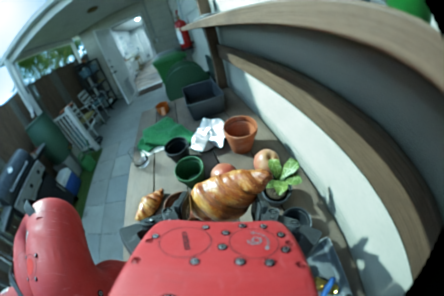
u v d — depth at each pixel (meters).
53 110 2.123
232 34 0.575
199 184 0.153
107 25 2.844
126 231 0.096
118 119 3.082
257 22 0.098
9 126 1.027
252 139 0.448
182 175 0.451
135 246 0.080
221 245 0.065
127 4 2.552
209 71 1.340
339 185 0.235
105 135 2.710
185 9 1.291
